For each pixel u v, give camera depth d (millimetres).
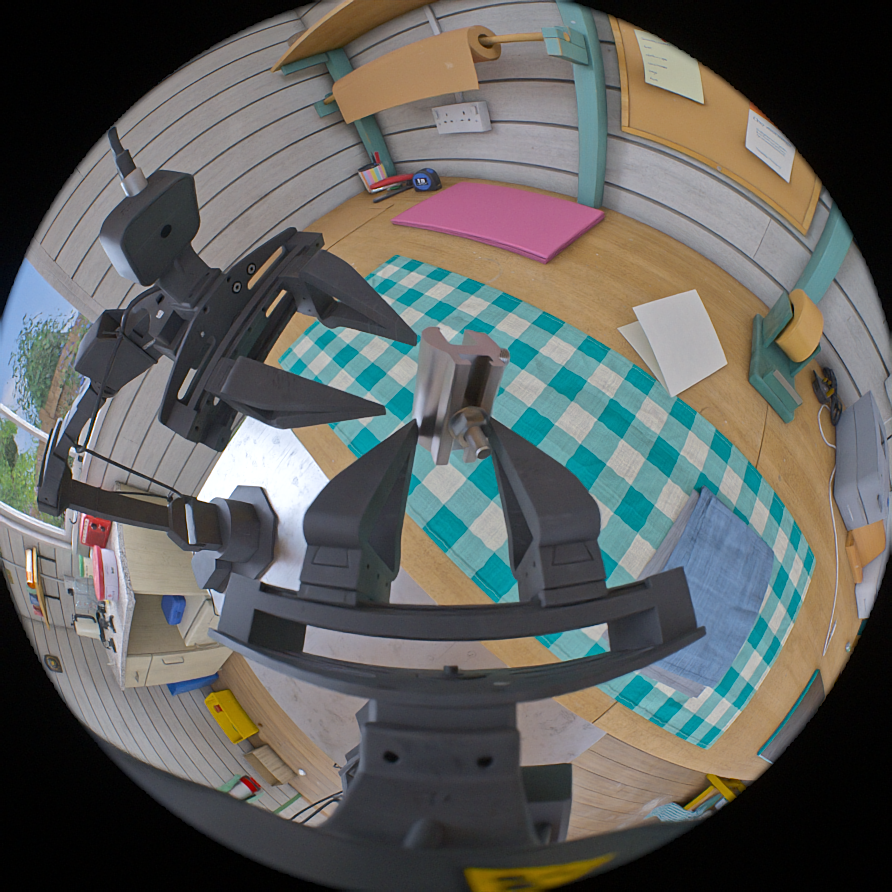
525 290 324
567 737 223
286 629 74
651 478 213
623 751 507
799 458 148
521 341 294
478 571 225
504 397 275
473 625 59
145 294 84
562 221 352
